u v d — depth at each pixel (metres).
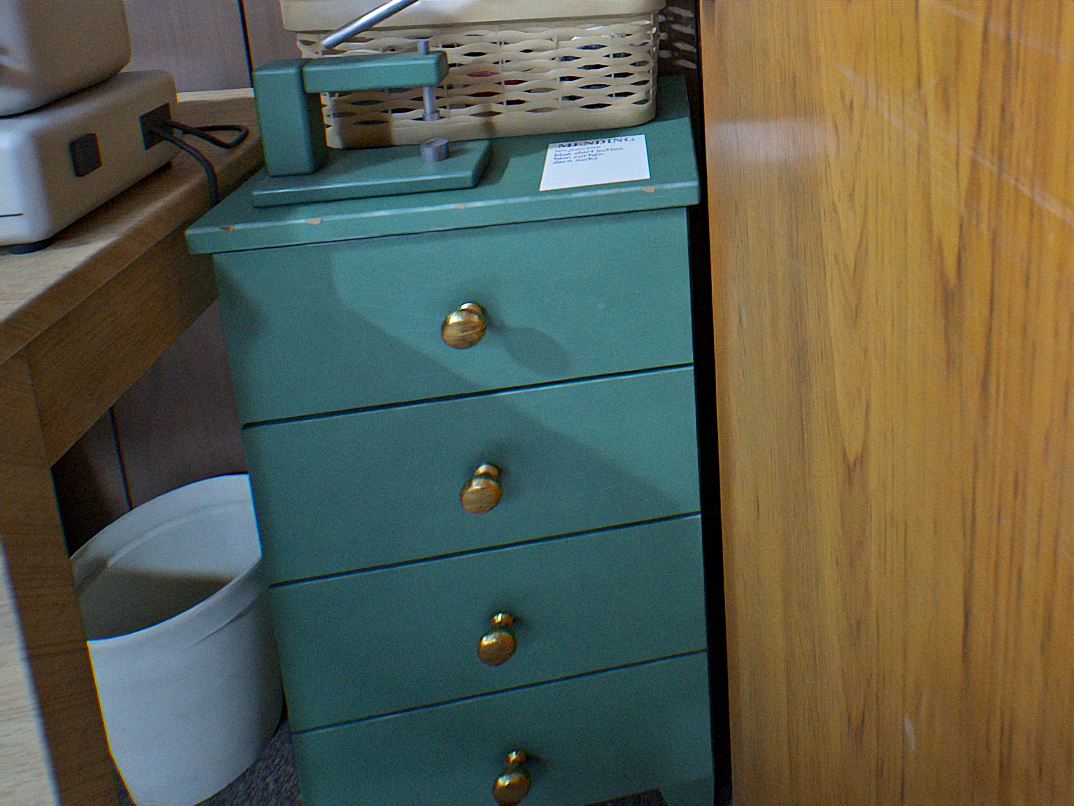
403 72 0.657
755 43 0.446
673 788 0.810
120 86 0.613
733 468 0.634
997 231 0.195
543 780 0.756
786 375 0.429
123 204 0.599
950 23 0.212
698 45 1.002
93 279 0.520
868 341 0.294
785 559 0.465
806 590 0.419
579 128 0.793
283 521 0.663
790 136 0.385
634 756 0.771
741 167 0.512
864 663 0.327
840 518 0.347
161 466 0.968
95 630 0.862
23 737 0.481
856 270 0.302
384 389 0.659
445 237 0.646
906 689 0.281
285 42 0.908
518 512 0.702
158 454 0.964
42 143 0.522
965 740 0.235
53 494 0.499
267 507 0.658
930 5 0.223
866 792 0.337
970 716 0.230
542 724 0.745
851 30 0.288
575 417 0.696
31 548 0.480
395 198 0.647
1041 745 0.192
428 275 0.649
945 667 0.245
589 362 0.689
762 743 0.589
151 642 0.773
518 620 0.721
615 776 0.771
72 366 0.526
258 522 0.659
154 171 0.658
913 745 0.278
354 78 0.651
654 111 0.826
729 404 0.631
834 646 0.371
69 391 0.523
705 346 1.075
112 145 0.587
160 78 0.651
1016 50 0.181
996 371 0.201
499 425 0.684
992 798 0.220
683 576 0.745
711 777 0.816
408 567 0.691
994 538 0.208
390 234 0.629
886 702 0.303
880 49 0.262
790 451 0.432
